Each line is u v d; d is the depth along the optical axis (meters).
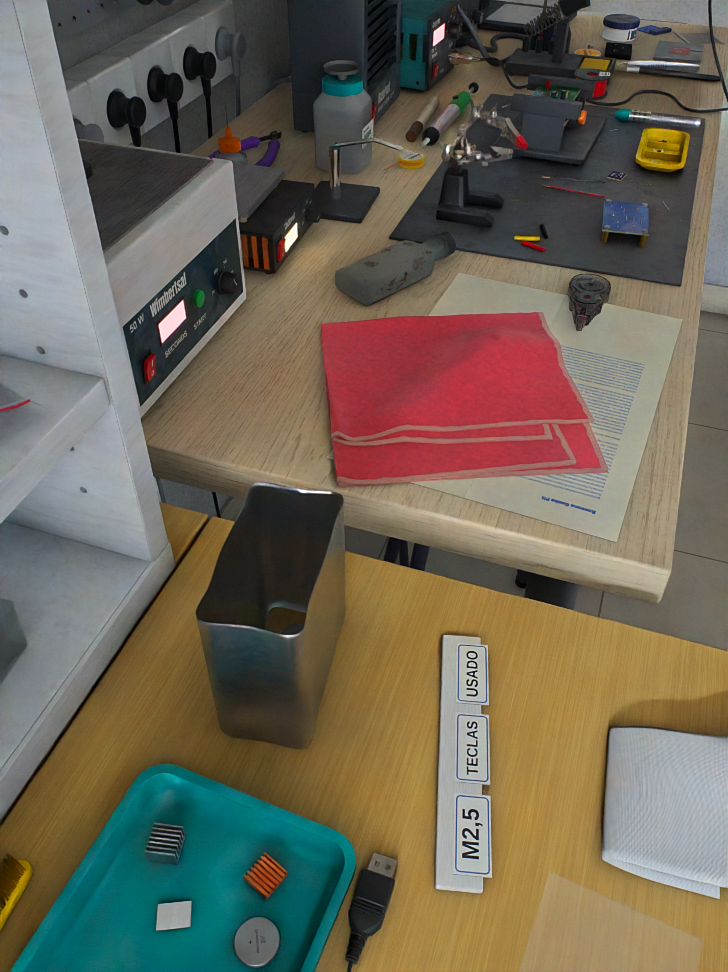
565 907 0.386
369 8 0.987
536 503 0.581
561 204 0.923
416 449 0.618
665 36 1.401
